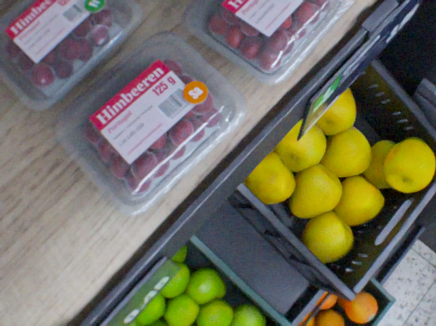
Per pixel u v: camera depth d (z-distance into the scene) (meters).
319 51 0.443
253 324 0.722
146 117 0.358
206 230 0.814
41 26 0.379
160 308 0.676
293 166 0.824
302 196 0.808
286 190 0.786
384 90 0.820
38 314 0.333
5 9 0.430
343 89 0.521
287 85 0.427
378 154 0.870
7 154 0.377
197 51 0.431
